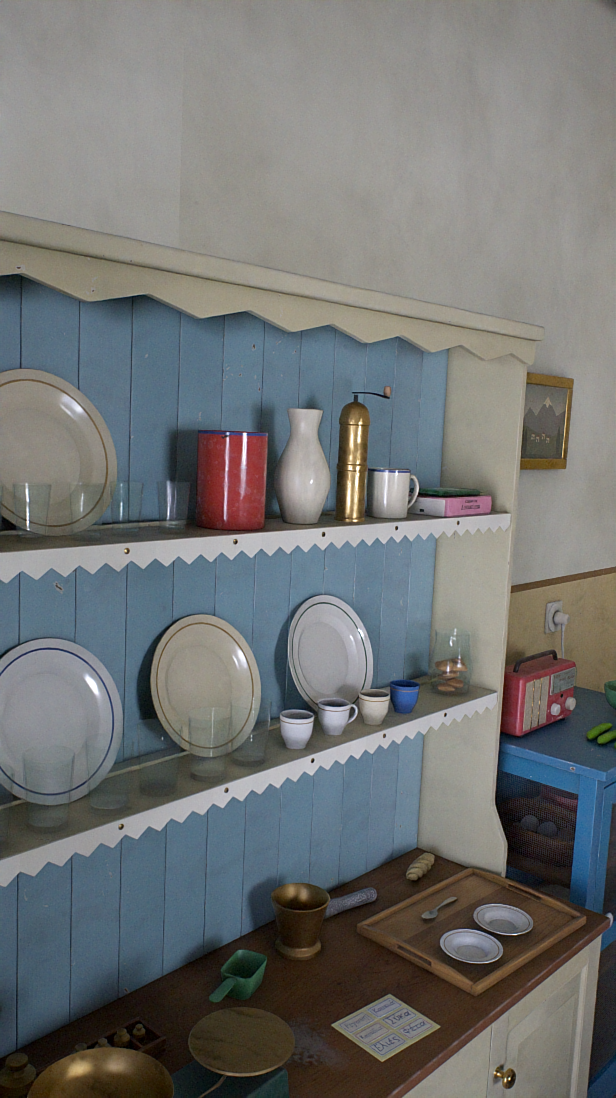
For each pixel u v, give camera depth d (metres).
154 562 1.554
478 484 2.070
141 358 1.485
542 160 2.333
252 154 1.637
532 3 2.217
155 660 1.547
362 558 1.958
